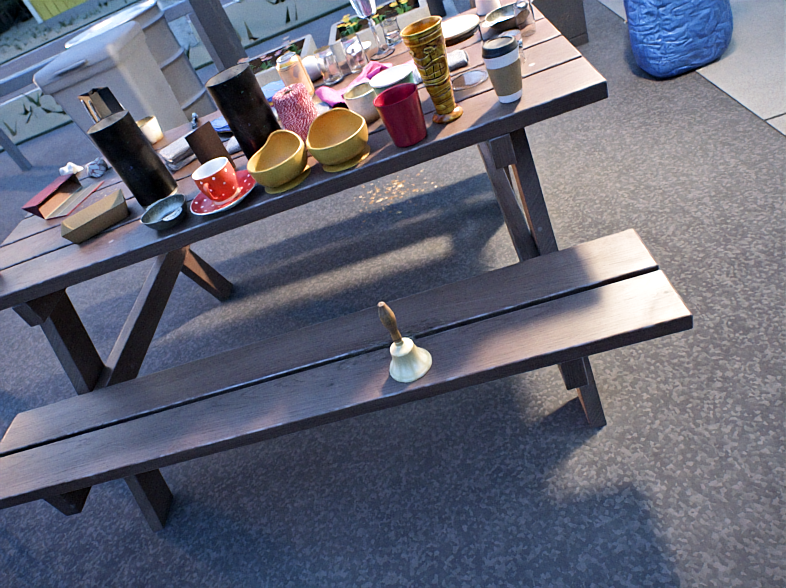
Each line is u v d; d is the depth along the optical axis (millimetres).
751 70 2186
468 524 1261
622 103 2349
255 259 2486
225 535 1471
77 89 2940
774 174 1726
